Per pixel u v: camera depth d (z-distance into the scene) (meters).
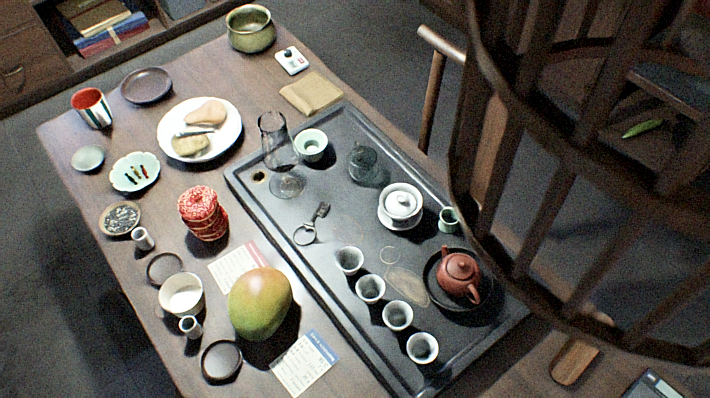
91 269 2.039
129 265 1.223
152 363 1.818
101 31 2.593
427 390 0.985
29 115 2.533
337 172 1.301
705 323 1.813
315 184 1.283
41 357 1.848
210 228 1.202
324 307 1.122
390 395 1.033
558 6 0.156
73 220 2.173
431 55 2.650
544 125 0.180
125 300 1.663
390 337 1.058
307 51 1.624
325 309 1.126
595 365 1.048
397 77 2.571
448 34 2.736
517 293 0.261
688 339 1.785
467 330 1.059
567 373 1.039
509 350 1.073
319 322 1.124
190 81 1.570
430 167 1.348
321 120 1.391
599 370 1.042
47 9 2.866
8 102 2.460
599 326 0.246
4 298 1.984
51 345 1.871
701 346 0.224
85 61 2.606
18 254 2.092
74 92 2.610
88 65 2.588
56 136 1.466
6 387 1.793
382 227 1.206
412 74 2.578
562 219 2.074
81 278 2.018
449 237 1.183
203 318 1.141
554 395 1.019
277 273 1.092
